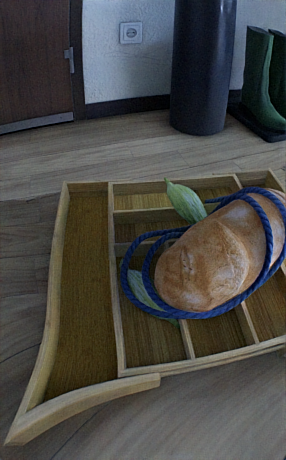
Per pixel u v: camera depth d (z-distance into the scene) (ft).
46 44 2.496
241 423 0.811
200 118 2.808
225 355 0.852
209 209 1.769
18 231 1.619
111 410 0.814
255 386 0.879
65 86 2.858
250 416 0.824
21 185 2.063
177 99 2.822
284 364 0.941
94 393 0.737
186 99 2.741
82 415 0.809
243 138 2.934
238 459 0.770
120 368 0.798
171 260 1.099
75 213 1.810
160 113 3.412
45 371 0.818
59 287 1.238
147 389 0.855
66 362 0.897
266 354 0.972
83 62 2.846
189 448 0.770
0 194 1.926
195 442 0.777
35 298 1.182
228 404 0.837
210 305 0.985
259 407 0.840
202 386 0.871
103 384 0.755
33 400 0.754
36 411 0.719
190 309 0.998
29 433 0.734
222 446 0.778
